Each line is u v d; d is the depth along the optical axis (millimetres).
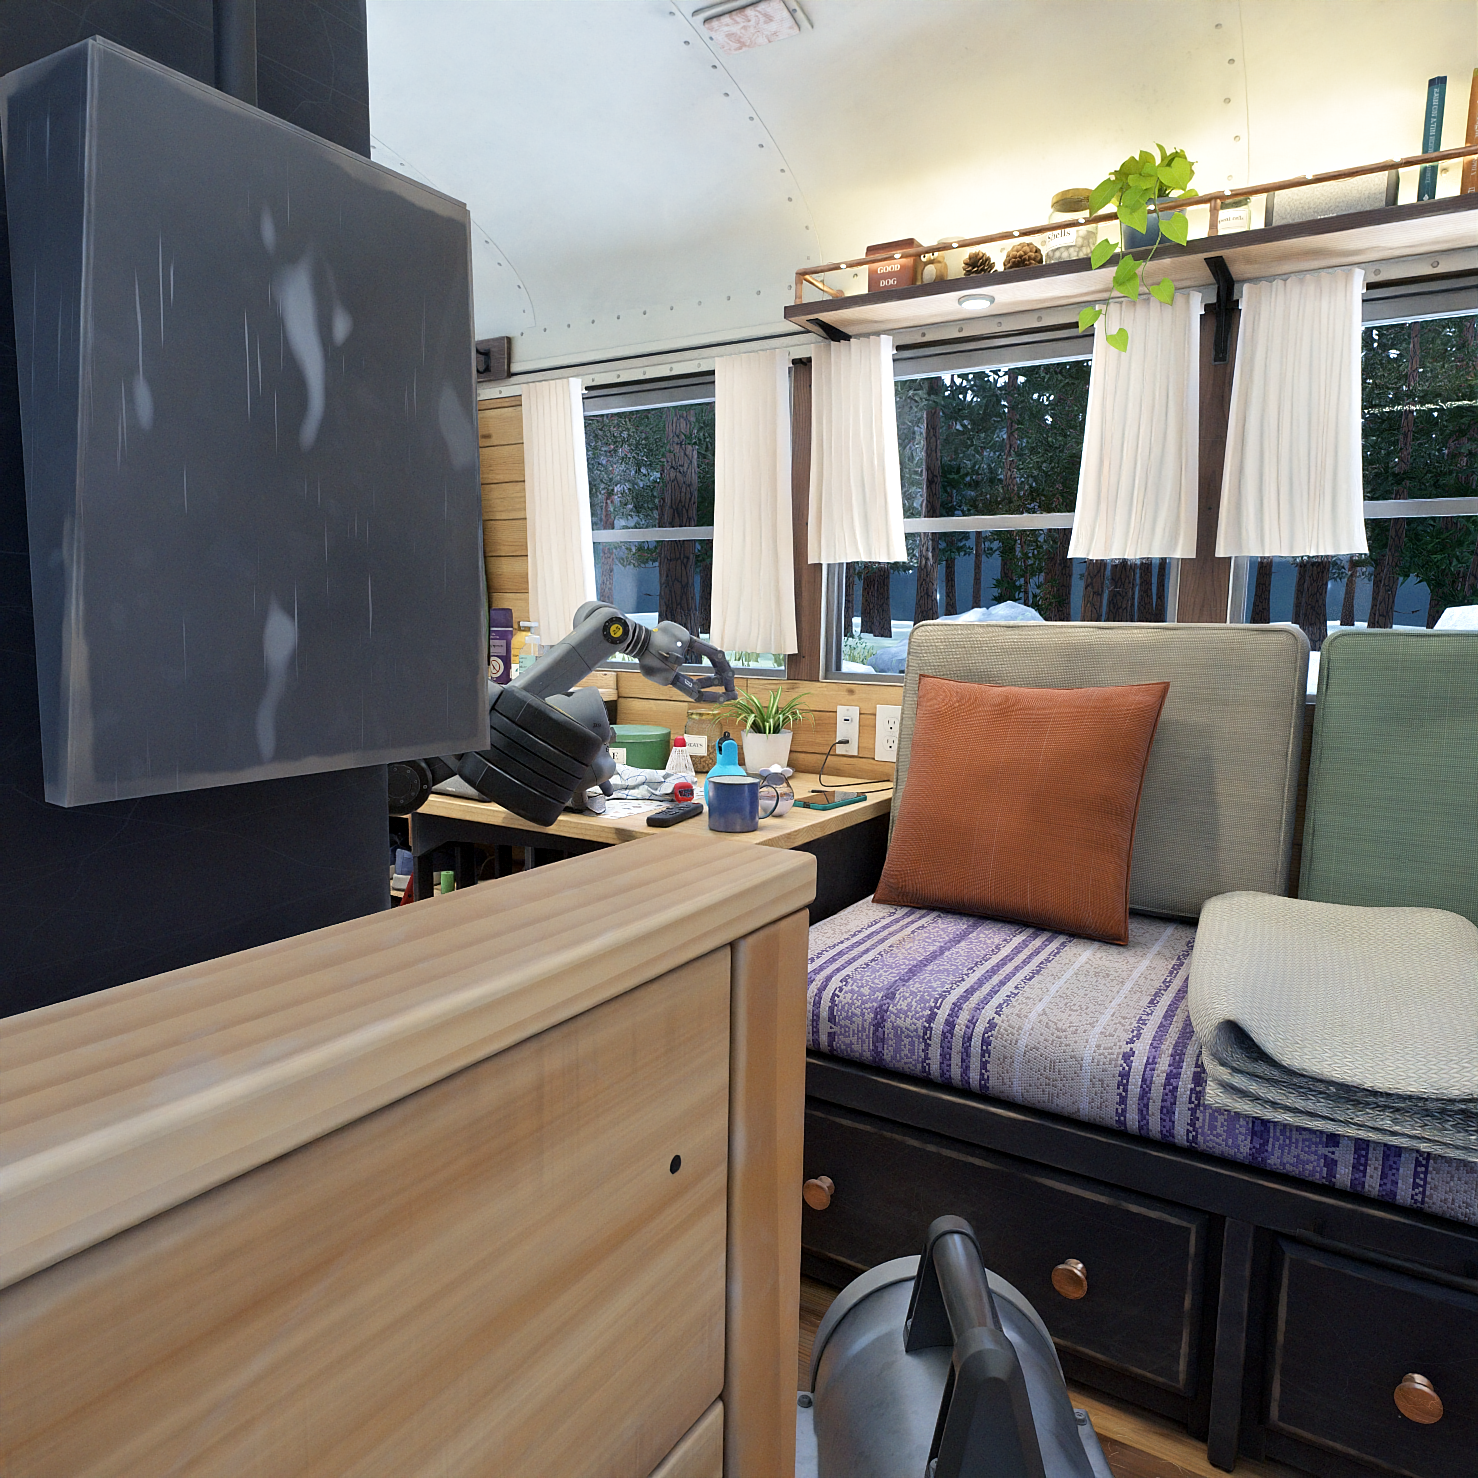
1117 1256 1228
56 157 197
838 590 2256
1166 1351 1208
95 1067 120
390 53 1858
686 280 2302
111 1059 122
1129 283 1623
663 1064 193
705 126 1942
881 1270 1011
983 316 1966
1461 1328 1050
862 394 2056
